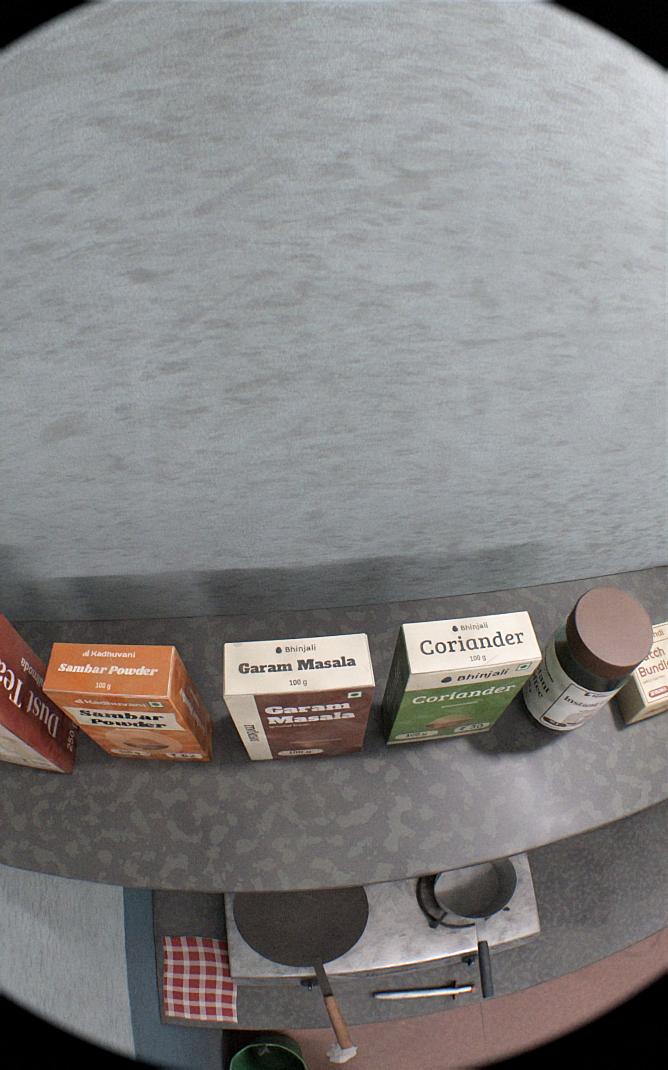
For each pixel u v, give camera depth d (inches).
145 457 12.14
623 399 11.93
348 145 7.28
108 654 10.83
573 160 7.31
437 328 10.31
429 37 5.56
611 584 17.80
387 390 11.42
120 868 11.06
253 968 27.13
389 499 14.00
